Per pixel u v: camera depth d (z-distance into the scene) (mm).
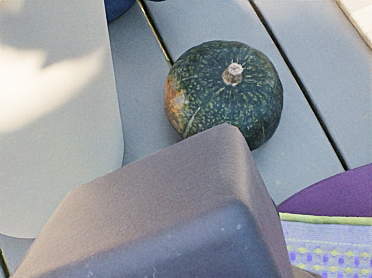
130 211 64
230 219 53
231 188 57
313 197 335
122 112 354
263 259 55
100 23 193
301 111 354
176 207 58
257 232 54
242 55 313
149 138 349
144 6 382
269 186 338
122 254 56
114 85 257
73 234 66
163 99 357
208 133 81
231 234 53
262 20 381
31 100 168
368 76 362
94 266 56
